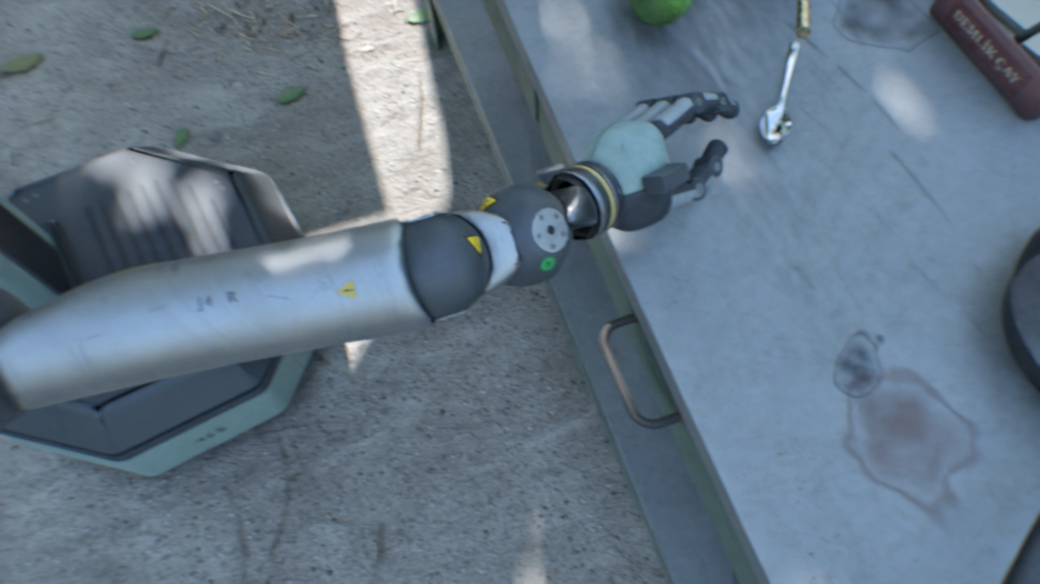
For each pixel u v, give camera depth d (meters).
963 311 0.714
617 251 0.742
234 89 1.784
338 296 0.502
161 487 1.411
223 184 1.374
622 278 0.752
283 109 1.761
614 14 0.870
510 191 0.579
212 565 1.354
